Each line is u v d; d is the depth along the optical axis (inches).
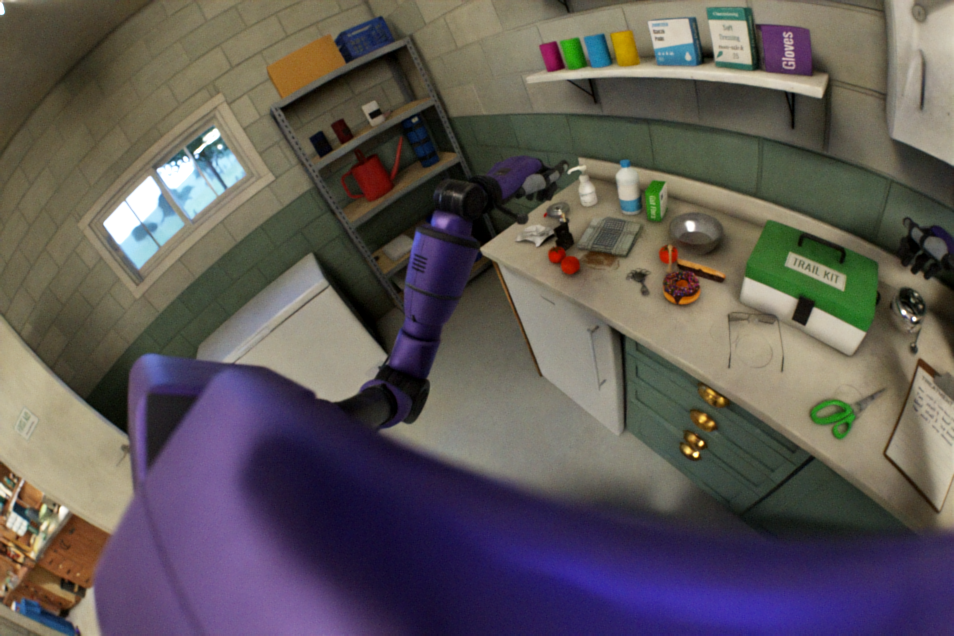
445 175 102.29
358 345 83.31
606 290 36.15
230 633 2.22
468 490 3.23
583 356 47.49
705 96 29.08
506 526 2.72
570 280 39.43
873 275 16.56
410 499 3.20
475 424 71.30
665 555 2.03
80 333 57.88
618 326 32.84
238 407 5.35
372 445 4.10
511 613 2.04
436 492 3.22
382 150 89.26
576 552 2.32
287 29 60.77
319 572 2.74
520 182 30.76
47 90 28.84
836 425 15.56
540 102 52.73
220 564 3.00
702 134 32.94
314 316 74.04
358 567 2.70
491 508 2.93
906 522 7.24
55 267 48.11
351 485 3.48
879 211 17.24
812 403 18.10
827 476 16.71
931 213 11.04
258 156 72.17
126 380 70.76
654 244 38.10
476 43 53.19
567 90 46.12
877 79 10.52
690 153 36.33
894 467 10.31
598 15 31.95
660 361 33.15
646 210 43.25
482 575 2.36
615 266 38.15
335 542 2.98
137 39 40.26
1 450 23.24
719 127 30.37
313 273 75.96
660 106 35.32
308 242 89.59
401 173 92.46
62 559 43.98
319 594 2.54
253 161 72.01
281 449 4.24
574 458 57.86
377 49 64.15
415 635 2.07
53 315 50.71
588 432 60.39
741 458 27.80
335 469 3.73
